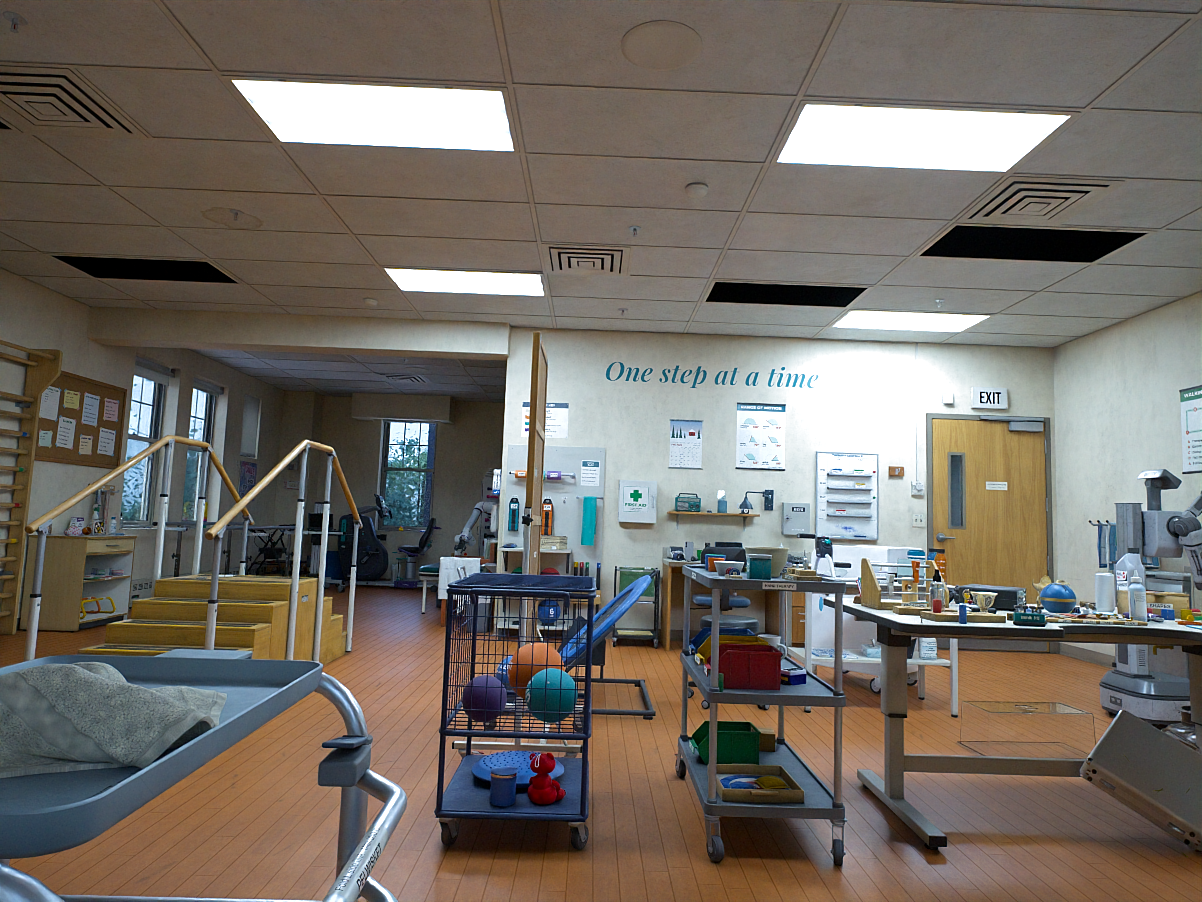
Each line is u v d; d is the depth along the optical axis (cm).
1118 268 519.7
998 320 653.5
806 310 644.0
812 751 366.8
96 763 55.7
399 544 1179.9
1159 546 448.3
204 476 519.8
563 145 376.9
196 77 329.0
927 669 602.5
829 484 721.2
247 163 408.5
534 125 358.8
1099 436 666.9
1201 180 390.1
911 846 259.0
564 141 372.9
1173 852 261.7
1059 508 720.2
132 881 215.8
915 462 726.3
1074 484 699.1
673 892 220.5
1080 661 669.4
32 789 51.3
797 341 735.7
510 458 718.1
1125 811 299.9
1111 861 252.5
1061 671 614.9
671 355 732.2
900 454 726.8
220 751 60.3
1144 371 614.9
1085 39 283.5
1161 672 468.0
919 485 720.2
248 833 250.7
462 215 468.2
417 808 277.4
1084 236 465.9
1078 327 666.5
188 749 54.4
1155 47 286.6
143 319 711.6
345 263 565.0
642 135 364.6
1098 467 666.7
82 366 704.8
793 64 305.1
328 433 1194.6
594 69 313.0
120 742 55.1
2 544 616.8
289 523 1141.6
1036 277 543.1
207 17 288.6
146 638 418.2
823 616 535.7
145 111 358.6
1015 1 264.8
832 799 256.3
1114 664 555.4
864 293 589.8
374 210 465.3
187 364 885.1
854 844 259.0
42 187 448.6
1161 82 308.4
